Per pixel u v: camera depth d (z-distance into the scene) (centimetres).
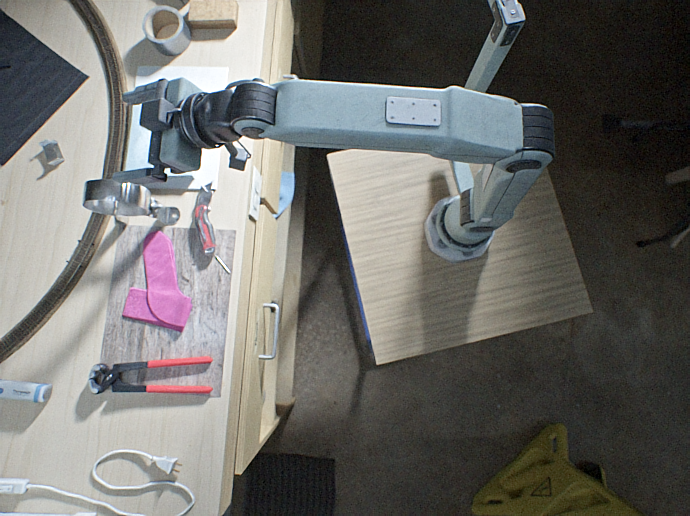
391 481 178.2
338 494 177.9
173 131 50.0
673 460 176.7
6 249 90.2
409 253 107.0
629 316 186.7
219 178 91.5
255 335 97.1
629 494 175.0
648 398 180.9
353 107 46.7
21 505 81.8
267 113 46.2
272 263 112.5
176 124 49.4
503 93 205.5
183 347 85.8
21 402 84.9
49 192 92.0
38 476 82.6
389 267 106.5
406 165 110.7
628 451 177.7
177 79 51.2
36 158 93.4
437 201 109.0
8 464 83.1
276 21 107.7
